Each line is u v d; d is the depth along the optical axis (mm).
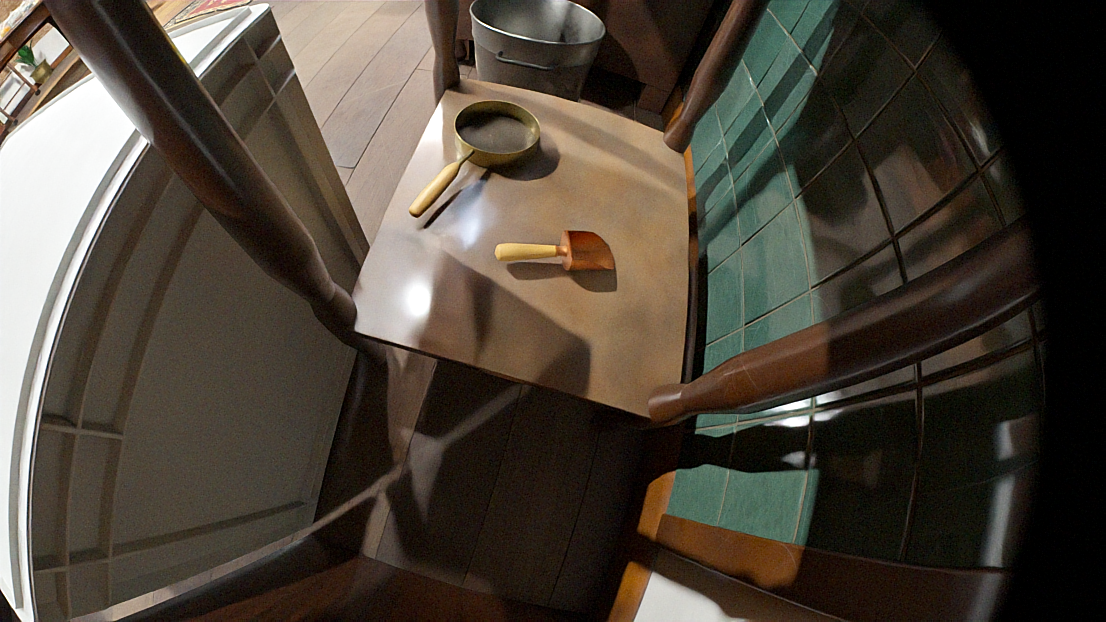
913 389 89
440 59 371
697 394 238
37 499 99
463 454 496
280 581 306
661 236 353
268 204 173
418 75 661
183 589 466
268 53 180
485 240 359
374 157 609
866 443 124
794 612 140
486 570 461
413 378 520
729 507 258
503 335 338
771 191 259
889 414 108
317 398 450
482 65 474
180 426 214
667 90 541
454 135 393
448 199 372
